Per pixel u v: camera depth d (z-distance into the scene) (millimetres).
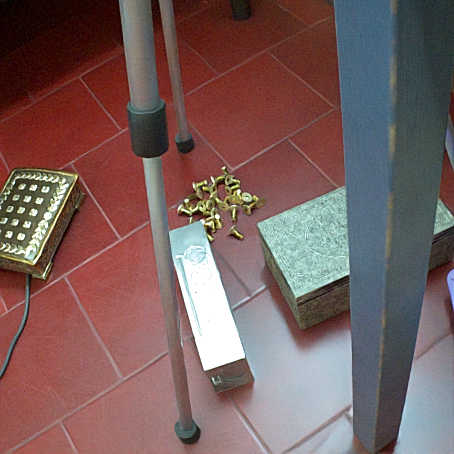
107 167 1045
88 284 918
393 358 506
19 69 1251
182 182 999
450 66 281
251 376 782
